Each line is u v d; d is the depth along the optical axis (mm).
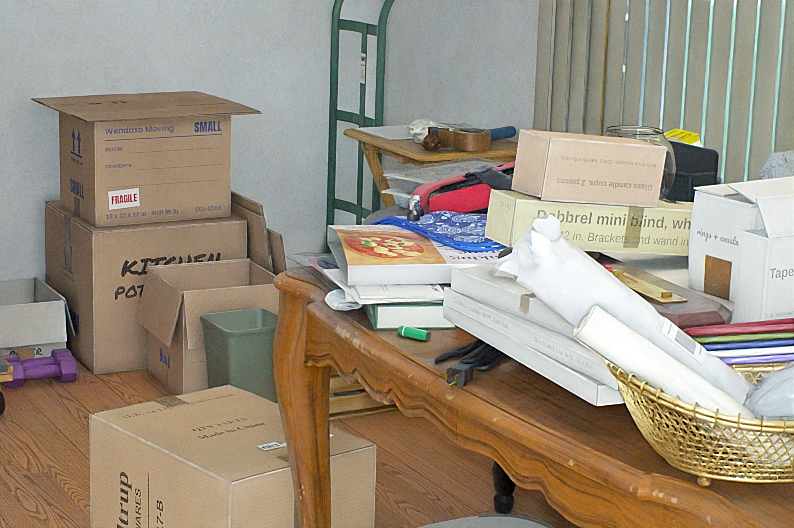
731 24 3808
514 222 2256
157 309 4628
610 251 2326
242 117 5351
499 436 2214
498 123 4935
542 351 2141
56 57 5037
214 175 4880
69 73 5066
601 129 4461
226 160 4888
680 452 1871
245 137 5370
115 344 4790
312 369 2828
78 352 4893
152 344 4761
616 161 2292
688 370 1865
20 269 5125
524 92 4797
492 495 3950
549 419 2107
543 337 2136
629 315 1886
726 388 1903
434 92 5255
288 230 5509
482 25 4970
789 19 3645
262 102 5372
